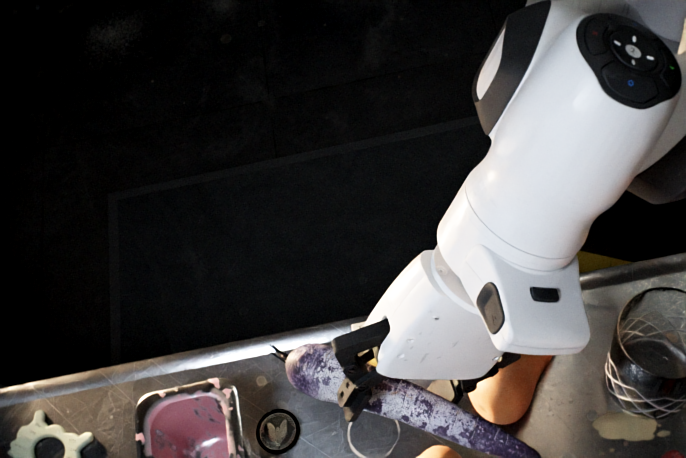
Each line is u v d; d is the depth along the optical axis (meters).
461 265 0.594
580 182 0.532
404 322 0.642
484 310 0.580
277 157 2.239
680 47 0.662
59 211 2.269
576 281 0.596
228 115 2.319
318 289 2.061
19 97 2.453
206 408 0.954
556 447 0.948
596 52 0.510
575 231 0.569
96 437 1.034
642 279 1.014
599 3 1.332
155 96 2.383
